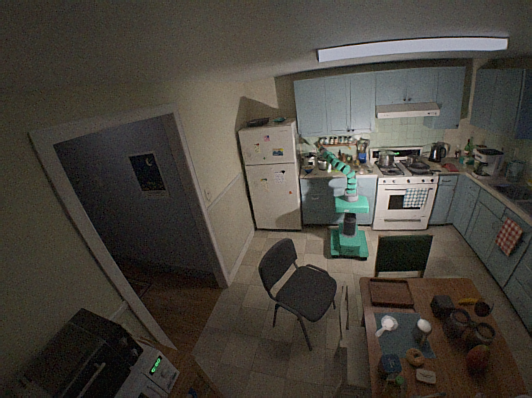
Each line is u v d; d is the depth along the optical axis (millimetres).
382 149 2875
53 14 293
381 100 2417
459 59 2139
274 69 2020
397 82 2270
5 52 334
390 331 1038
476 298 1049
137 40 567
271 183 2888
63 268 817
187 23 535
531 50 1106
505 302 1512
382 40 1092
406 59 2183
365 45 1127
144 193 2200
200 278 2646
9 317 579
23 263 662
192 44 744
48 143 764
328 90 2537
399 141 2836
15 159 650
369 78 2338
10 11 223
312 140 3198
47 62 493
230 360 1671
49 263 761
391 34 948
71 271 851
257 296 2273
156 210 2289
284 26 711
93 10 334
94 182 2405
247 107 3207
